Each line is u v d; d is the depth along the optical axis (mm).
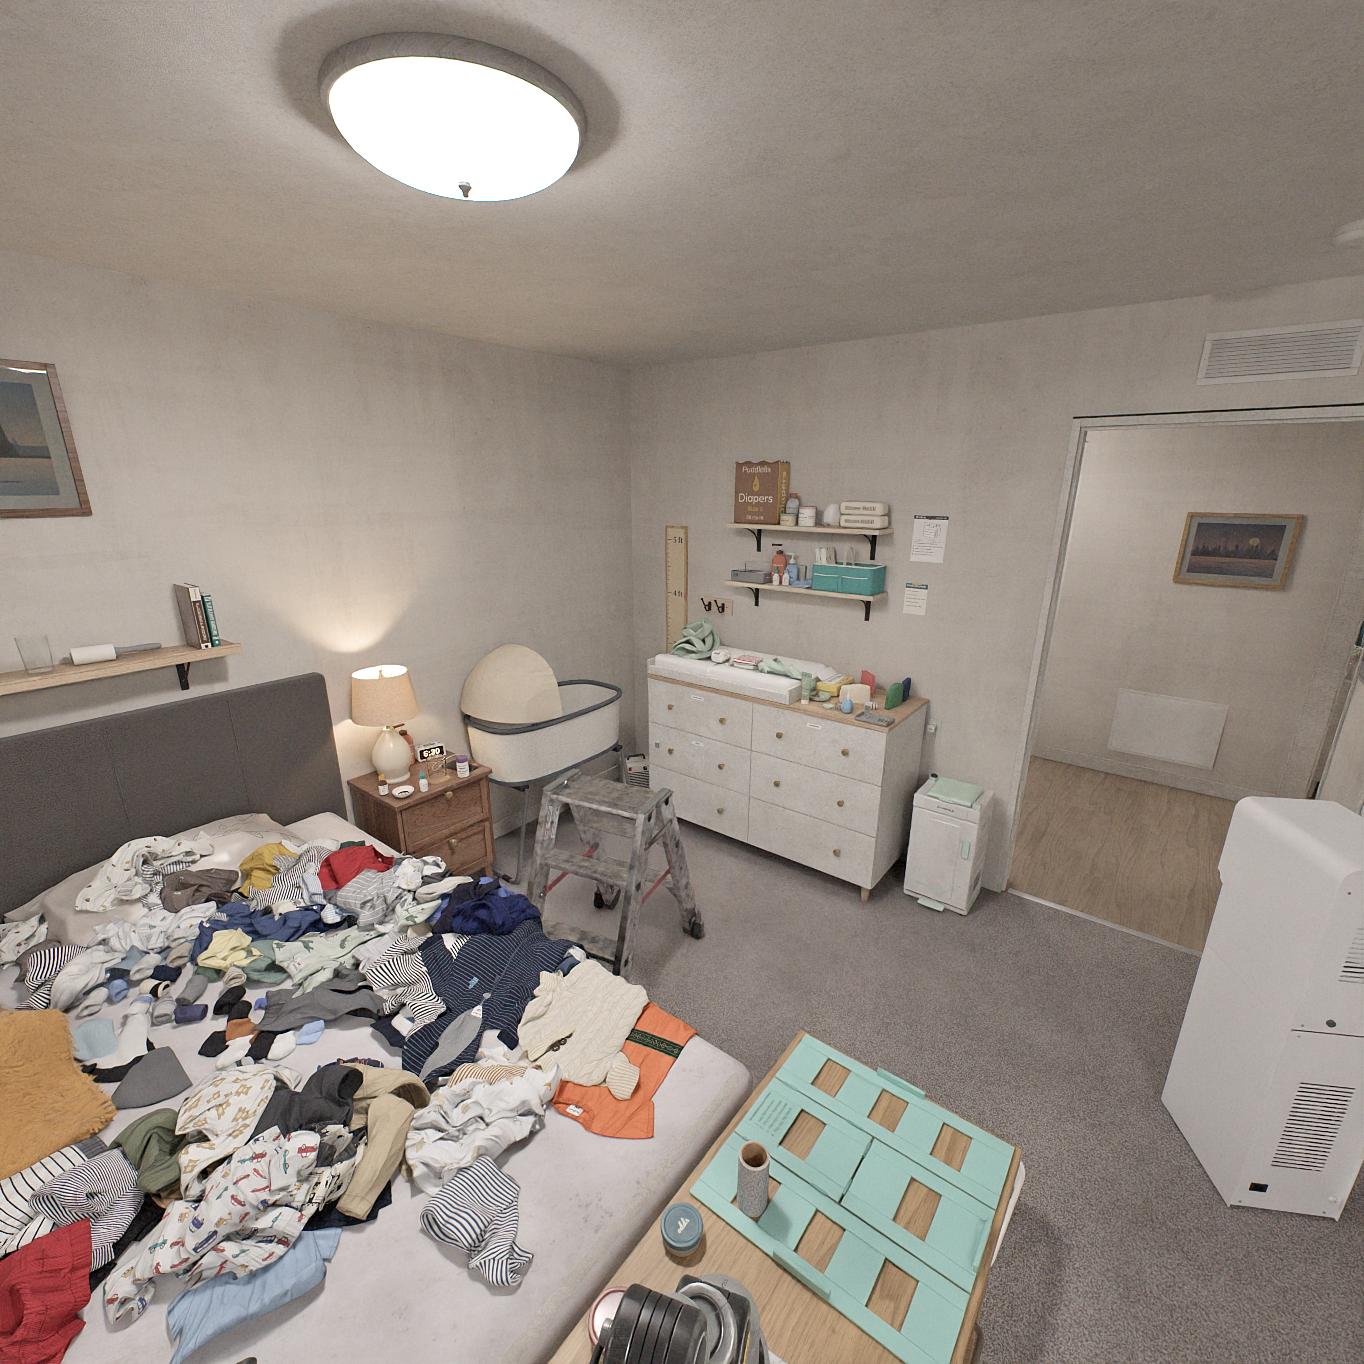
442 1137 1291
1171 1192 1800
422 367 2776
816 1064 1305
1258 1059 1675
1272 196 1442
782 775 3085
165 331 2097
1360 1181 1830
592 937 2356
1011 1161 1127
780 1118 1194
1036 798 4035
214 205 1505
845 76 1018
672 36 928
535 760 3068
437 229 1646
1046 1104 2053
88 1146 1262
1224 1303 1557
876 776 2789
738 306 2365
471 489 3066
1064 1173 1849
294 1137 1202
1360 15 882
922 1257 981
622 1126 1350
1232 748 3966
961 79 1025
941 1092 2092
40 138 1211
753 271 1969
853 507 2972
